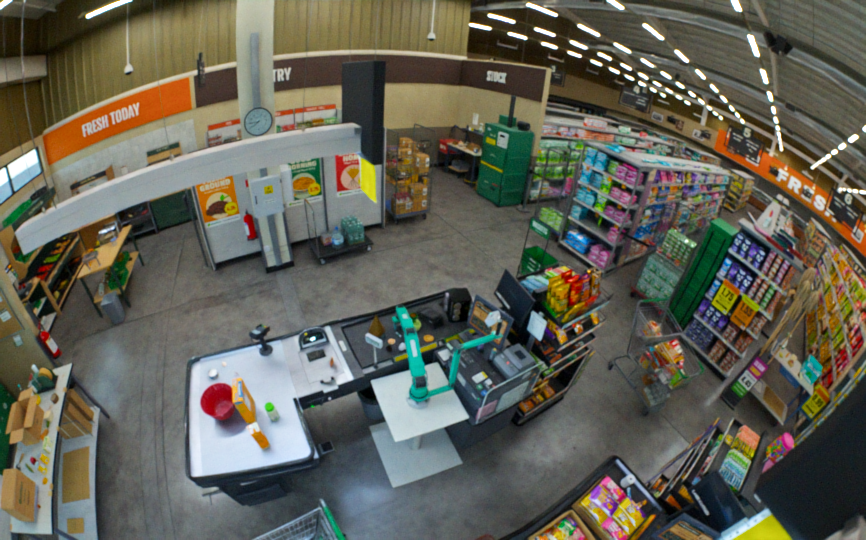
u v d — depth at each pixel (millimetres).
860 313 1797
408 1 5744
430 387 2368
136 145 4584
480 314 2463
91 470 1604
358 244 5074
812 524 144
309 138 1248
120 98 3768
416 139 8220
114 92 3618
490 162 6760
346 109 1445
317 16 5125
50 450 1110
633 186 4150
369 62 1087
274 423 1937
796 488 200
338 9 5224
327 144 1306
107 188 840
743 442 1302
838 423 154
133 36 3168
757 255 2648
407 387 2353
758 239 2814
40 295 2806
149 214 5155
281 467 1685
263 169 3689
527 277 2681
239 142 1152
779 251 2307
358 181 5112
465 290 2818
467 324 2590
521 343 2657
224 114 5432
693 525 1032
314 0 4841
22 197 2421
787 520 197
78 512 1209
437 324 2787
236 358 2319
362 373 2346
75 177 3897
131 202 942
